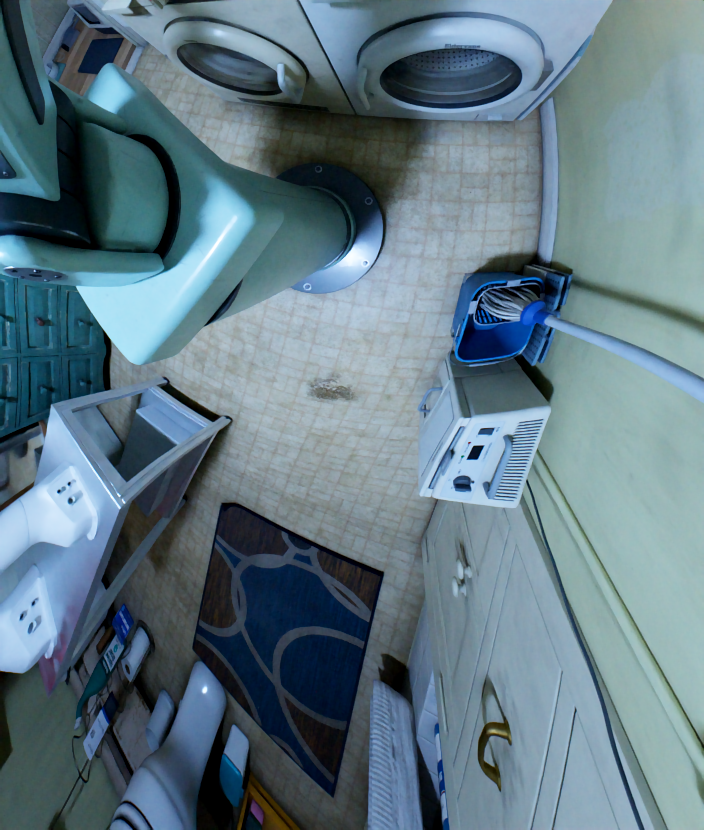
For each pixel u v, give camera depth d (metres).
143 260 0.179
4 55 0.088
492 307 0.425
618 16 0.434
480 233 0.744
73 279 0.124
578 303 0.274
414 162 0.956
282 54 0.720
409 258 0.777
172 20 0.742
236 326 0.758
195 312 0.194
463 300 0.559
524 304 0.359
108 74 0.374
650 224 0.179
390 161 0.985
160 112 0.339
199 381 0.585
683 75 0.194
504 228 0.721
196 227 0.222
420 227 0.826
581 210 0.469
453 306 0.628
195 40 0.691
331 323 0.708
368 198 0.895
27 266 0.084
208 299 0.205
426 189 0.891
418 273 0.738
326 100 1.014
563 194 0.597
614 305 0.150
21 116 0.102
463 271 0.691
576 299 0.293
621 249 0.234
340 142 1.082
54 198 0.129
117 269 0.149
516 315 0.340
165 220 0.225
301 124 1.170
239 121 1.261
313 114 1.179
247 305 0.289
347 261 0.795
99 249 0.159
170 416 0.346
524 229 0.689
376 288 0.748
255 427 0.393
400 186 0.926
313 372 0.589
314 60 0.759
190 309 0.186
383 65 0.606
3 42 0.088
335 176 0.972
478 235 0.743
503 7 0.441
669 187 0.165
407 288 0.719
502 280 0.478
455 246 0.750
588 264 0.329
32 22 0.137
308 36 0.660
